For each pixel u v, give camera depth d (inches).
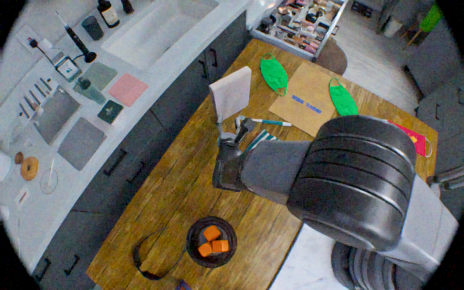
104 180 25.75
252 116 27.64
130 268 20.24
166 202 23.37
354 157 4.22
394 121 26.73
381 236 3.38
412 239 4.02
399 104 64.77
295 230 21.67
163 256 20.88
